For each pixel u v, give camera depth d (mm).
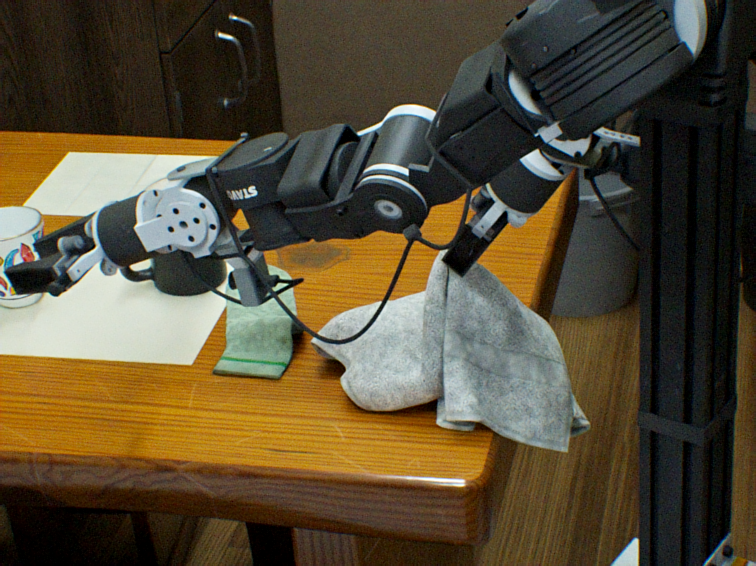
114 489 1553
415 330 1566
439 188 1257
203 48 2860
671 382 1392
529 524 2588
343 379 1571
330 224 1321
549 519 2595
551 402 1557
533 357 1549
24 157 2130
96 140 2160
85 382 1652
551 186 1422
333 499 1499
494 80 1166
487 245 1446
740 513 2573
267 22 3210
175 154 2105
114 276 1835
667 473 1439
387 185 1260
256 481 1508
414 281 1779
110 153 2121
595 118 1104
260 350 1664
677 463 1427
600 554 2513
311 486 1496
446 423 1534
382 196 1270
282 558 2467
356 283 1785
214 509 1550
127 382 1646
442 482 1467
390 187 1261
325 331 1626
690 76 1203
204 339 1705
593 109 1102
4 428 1591
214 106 2930
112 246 1449
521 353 1543
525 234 1853
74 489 1563
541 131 1172
